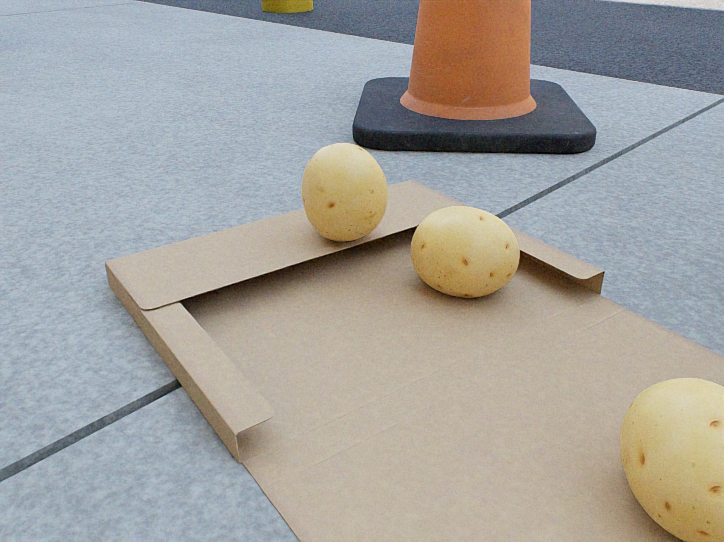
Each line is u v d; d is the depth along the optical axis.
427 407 0.342
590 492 0.292
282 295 0.443
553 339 0.397
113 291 0.447
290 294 0.444
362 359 0.379
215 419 0.320
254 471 0.303
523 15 0.725
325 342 0.394
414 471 0.303
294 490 0.293
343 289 0.450
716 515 0.239
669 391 0.270
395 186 0.567
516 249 0.420
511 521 0.278
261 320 0.416
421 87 0.765
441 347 0.390
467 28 0.711
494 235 0.412
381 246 0.508
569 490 0.293
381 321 0.415
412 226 0.493
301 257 0.449
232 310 0.426
